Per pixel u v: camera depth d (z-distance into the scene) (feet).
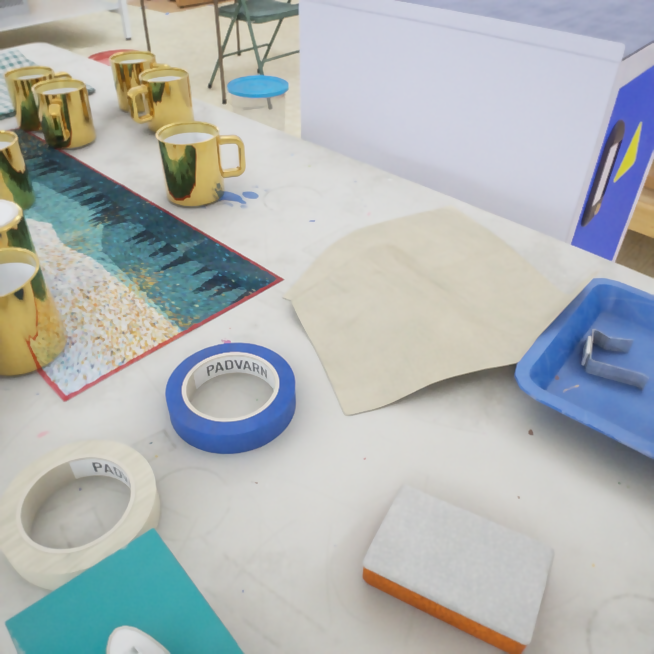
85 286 2.105
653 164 6.860
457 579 1.185
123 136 3.198
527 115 2.737
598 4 3.294
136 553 1.024
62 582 1.220
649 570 1.300
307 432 1.603
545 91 2.627
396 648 1.168
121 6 13.620
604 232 3.642
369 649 1.166
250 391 1.719
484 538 1.258
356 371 1.770
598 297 2.000
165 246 2.320
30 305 1.642
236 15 9.911
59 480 1.434
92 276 2.153
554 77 2.571
